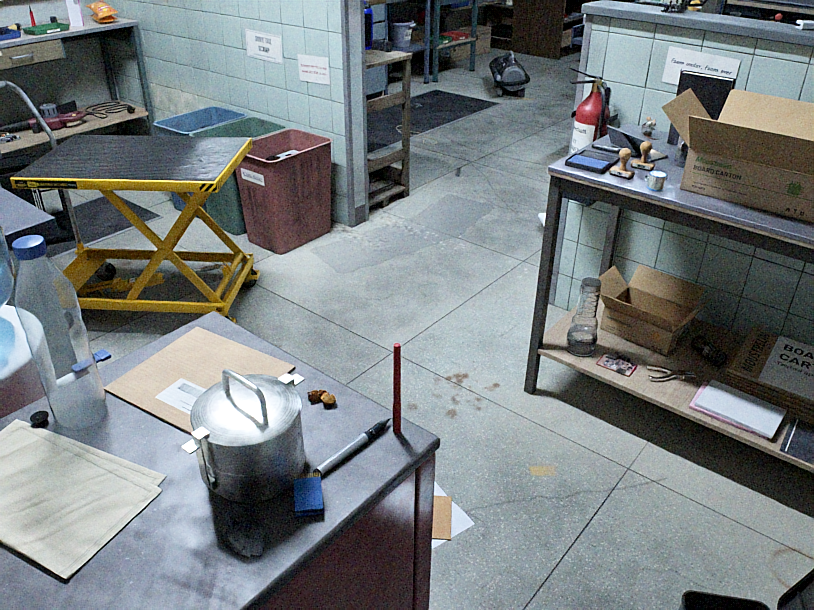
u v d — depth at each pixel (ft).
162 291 9.250
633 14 6.789
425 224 11.154
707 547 5.718
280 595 2.356
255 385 2.461
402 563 3.074
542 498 6.191
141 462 2.758
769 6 16.796
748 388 6.489
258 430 2.443
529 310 8.940
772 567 5.536
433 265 9.962
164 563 2.344
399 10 19.817
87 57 13.234
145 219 11.214
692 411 6.295
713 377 6.738
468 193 12.295
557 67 21.130
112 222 11.110
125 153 7.890
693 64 6.675
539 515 6.021
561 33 21.634
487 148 14.418
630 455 6.669
